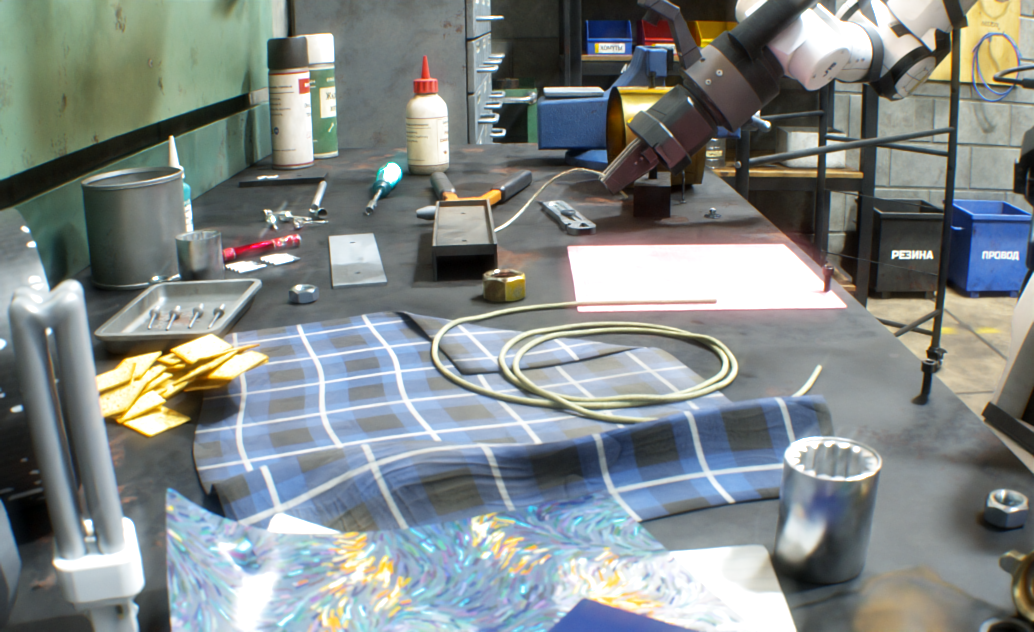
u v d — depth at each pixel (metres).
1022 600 0.332
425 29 1.810
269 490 0.419
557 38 3.820
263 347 0.660
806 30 0.950
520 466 0.435
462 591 0.376
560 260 0.882
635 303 0.745
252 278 0.841
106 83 0.890
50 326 0.286
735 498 0.446
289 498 0.420
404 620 0.355
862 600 0.360
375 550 0.395
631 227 1.010
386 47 1.819
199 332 0.635
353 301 0.768
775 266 0.850
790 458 0.381
